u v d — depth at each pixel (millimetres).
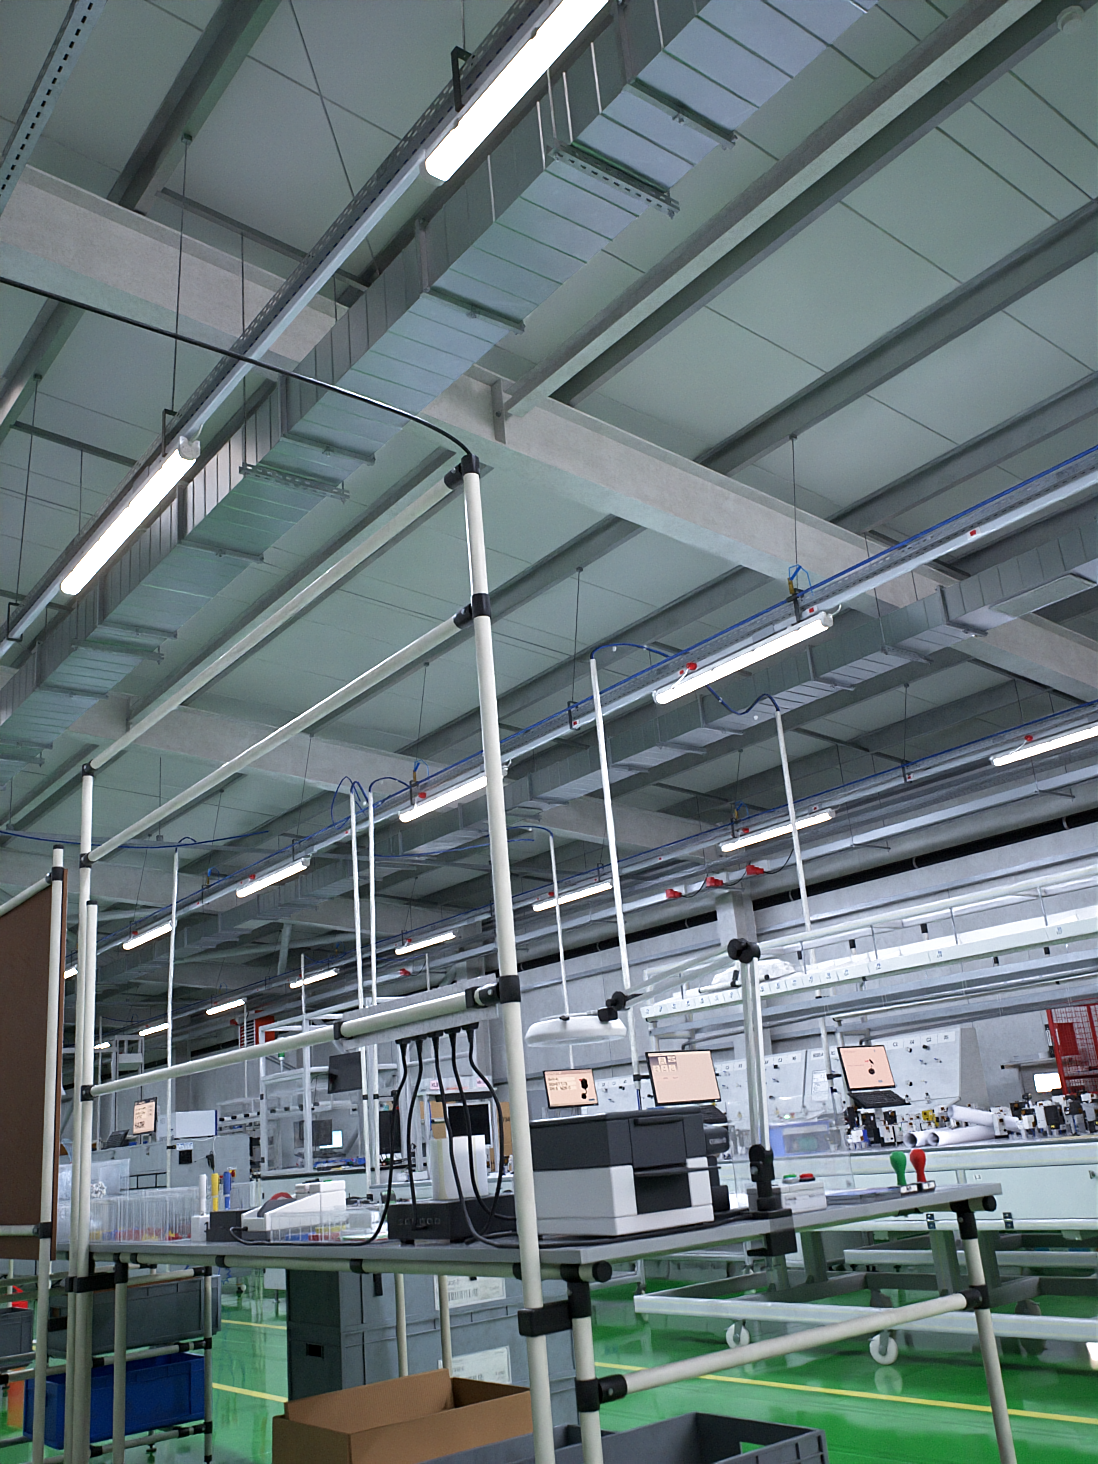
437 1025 2157
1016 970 5836
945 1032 11487
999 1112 5923
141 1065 21537
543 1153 2091
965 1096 11148
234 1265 2731
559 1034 2427
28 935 3956
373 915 9975
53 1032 3603
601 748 8243
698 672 8261
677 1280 9492
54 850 3764
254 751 2811
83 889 3619
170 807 3167
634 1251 1861
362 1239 2333
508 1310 4427
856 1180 5772
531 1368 1811
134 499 5473
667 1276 9811
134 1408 4826
